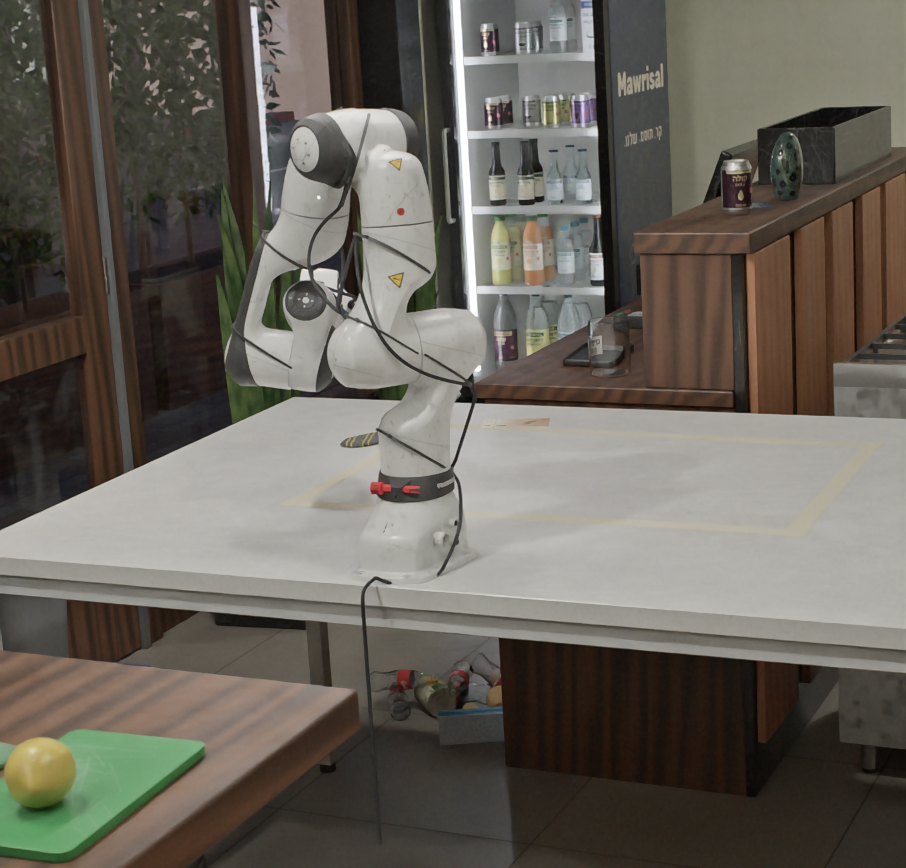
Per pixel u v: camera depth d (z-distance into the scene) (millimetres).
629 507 3299
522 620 2879
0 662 2153
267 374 3191
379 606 2963
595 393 4150
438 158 7012
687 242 3988
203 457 3836
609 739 4338
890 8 7184
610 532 3160
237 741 1886
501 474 3568
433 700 4776
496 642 5300
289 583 3018
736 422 3858
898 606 2720
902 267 5250
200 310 8689
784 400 4219
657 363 4086
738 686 4177
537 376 4291
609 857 3980
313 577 3016
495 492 3446
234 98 5809
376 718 4806
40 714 1989
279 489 3557
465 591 2903
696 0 7480
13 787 1710
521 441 3809
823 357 4512
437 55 6969
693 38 7519
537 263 7040
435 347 2987
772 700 4231
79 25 5043
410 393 3061
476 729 4606
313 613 3025
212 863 4062
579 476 3520
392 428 3015
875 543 3016
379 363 2955
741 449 3643
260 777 1830
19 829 1691
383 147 2991
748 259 3973
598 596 2842
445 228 7090
